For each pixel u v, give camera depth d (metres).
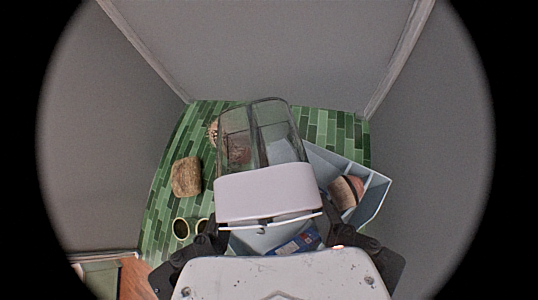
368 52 0.296
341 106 0.535
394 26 0.203
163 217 0.512
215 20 0.320
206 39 0.387
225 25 0.334
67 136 0.218
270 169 0.091
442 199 0.121
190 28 0.349
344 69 0.379
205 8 0.285
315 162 0.373
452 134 0.120
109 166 0.379
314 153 0.383
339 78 0.417
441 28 0.108
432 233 0.118
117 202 0.404
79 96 0.240
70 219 0.202
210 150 0.604
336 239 0.076
